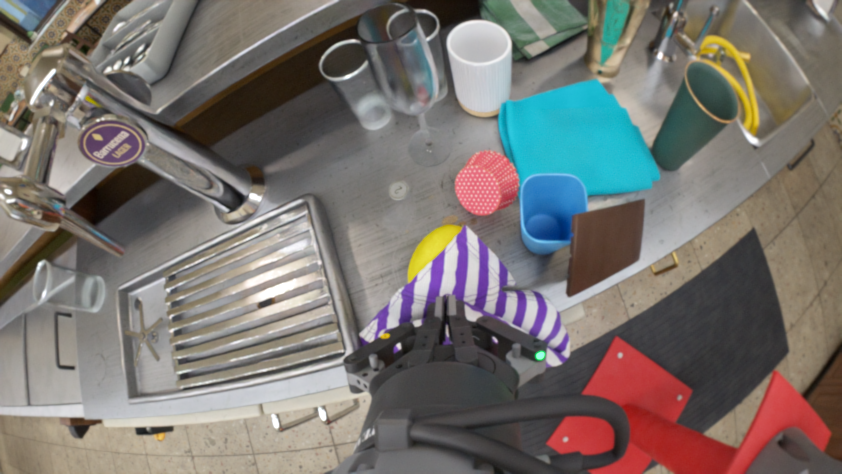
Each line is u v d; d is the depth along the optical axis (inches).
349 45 21.79
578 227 9.03
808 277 16.16
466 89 14.90
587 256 9.45
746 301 24.65
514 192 13.26
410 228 16.49
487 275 12.35
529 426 36.87
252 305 18.56
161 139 14.32
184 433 58.54
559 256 13.14
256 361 17.45
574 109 14.15
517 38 15.89
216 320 19.27
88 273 27.17
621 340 34.33
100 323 24.49
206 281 19.03
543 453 34.66
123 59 19.62
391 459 3.38
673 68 11.95
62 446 74.92
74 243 31.02
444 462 3.10
